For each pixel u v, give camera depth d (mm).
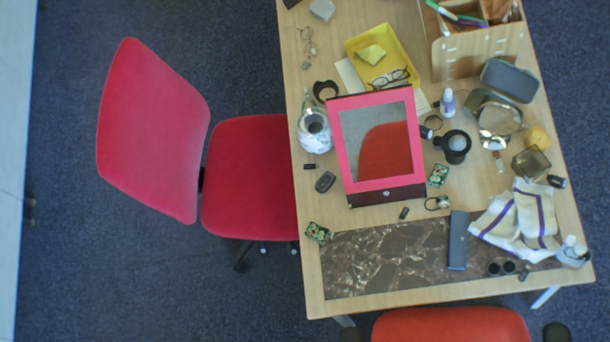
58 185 2949
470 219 1825
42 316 2734
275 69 2969
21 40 2963
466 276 1771
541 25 2815
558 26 2799
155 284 2698
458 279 1772
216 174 2329
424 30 2051
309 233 1860
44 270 2809
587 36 2759
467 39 1779
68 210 2894
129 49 1875
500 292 1744
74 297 2740
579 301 2387
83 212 2877
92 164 2958
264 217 2230
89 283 2751
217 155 2356
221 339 2567
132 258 2757
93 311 2703
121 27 3210
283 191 2254
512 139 1891
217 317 2602
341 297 1810
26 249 2861
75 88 3126
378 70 2041
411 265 1808
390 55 2053
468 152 1796
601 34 2751
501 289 1746
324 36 2129
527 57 1976
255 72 2982
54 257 2823
